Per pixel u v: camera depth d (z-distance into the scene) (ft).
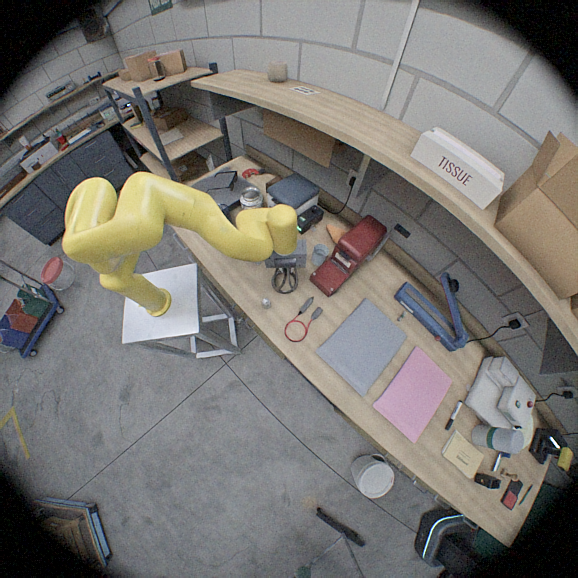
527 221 0.822
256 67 2.142
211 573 2.491
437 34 0.797
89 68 3.874
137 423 4.075
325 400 4.680
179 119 4.018
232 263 2.759
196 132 3.856
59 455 3.229
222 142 4.277
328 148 2.063
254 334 5.285
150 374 4.647
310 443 4.231
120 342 4.905
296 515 3.422
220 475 3.771
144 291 2.003
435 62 0.980
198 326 2.413
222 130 3.705
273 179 3.196
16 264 5.686
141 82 2.533
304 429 4.372
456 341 2.198
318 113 1.459
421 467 1.759
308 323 2.473
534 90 0.615
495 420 1.833
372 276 2.781
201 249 2.833
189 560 2.604
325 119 1.408
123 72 2.577
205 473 3.756
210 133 3.817
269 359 5.044
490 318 2.153
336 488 3.745
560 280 0.783
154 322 2.390
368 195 2.608
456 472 1.688
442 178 1.183
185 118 4.148
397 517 3.316
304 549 2.988
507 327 1.908
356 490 3.712
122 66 4.688
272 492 3.671
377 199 2.538
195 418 4.314
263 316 2.483
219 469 3.834
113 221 0.786
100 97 5.013
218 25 1.804
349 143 1.364
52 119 4.148
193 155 5.602
